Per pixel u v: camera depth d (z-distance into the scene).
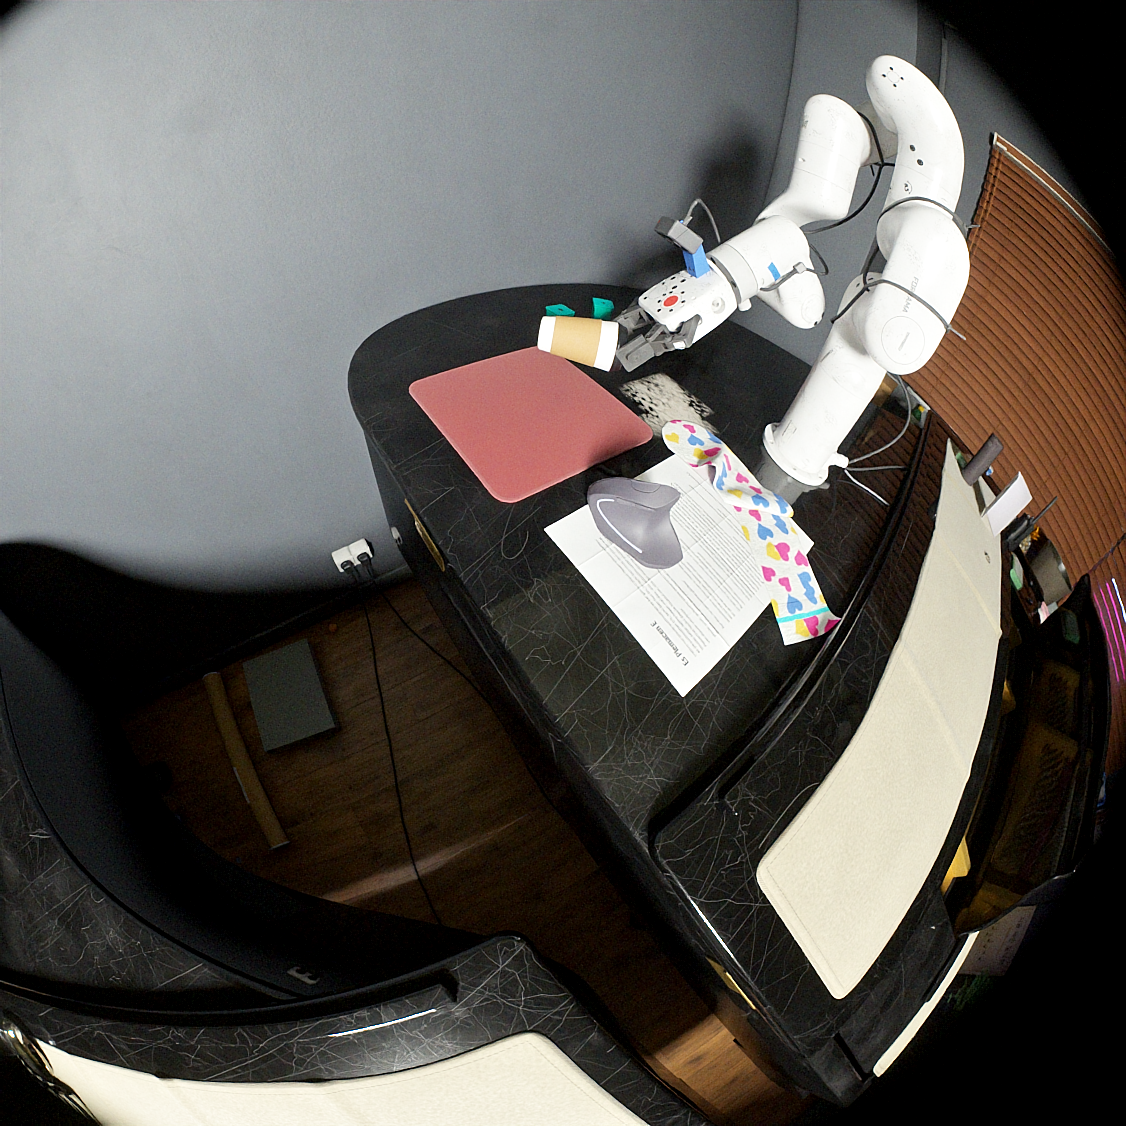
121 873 0.222
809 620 0.333
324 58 0.273
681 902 0.200
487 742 1.175
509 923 0.826
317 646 1.350
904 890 0.118
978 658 0.243
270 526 0.961
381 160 0.464
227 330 0.562
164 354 0.519
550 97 0.451
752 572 0.371
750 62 0.372
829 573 0.367
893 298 0.195
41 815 0.188
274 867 0.891
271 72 0.258
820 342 0.975
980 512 0.408
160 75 0.167
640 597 0.358
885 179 0.408
